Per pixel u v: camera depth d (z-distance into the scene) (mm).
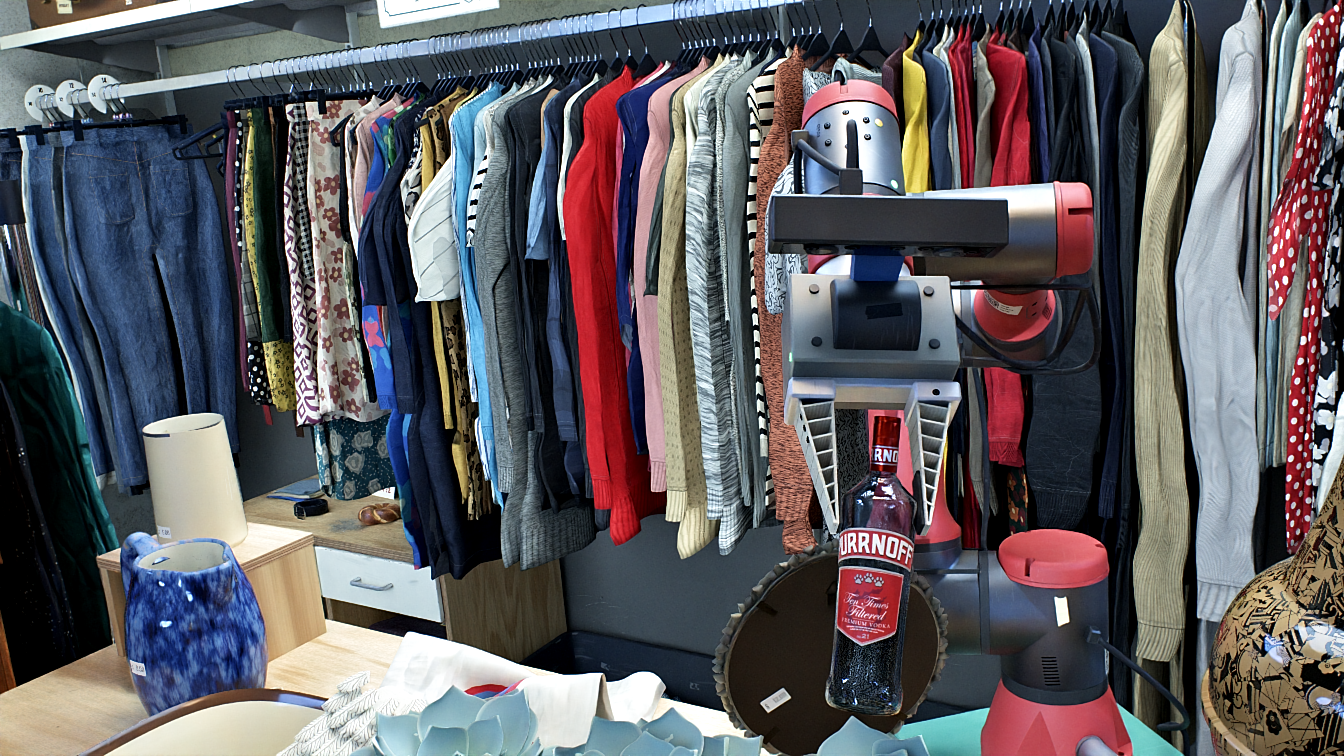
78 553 1439
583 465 2201
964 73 1690
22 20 3291
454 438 2350
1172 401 1552
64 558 1459
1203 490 1541
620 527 2101
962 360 993
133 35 3256
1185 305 1499
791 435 1882
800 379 651
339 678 1169
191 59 3494
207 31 3375
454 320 2303
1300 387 1539
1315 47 1429
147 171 3086
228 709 917
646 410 2016
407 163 2267
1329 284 1511
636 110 1981
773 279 1751
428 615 2768
